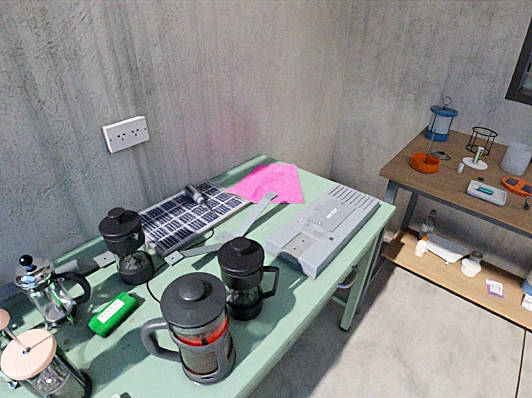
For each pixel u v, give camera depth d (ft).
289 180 3.780
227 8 3.024
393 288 5.366
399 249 5.297
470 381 3.868
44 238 2.469
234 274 1.801
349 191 3.280
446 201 3.129
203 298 1.454
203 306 1.417
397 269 5.760
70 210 2.573
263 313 2.174
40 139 2.170
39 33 1.887
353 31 5.036
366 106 5.522
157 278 2.437
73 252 2.663
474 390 3.754
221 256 1.882
